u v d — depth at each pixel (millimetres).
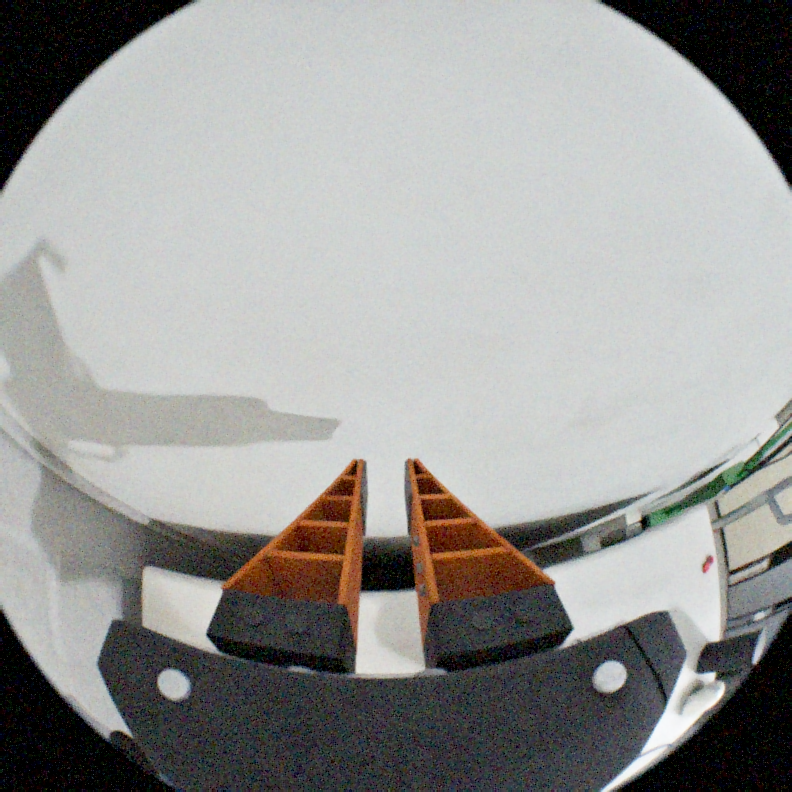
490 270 80
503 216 65
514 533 539
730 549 953
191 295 76
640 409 158
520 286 84
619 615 277
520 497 291
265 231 65
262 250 69
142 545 381
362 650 259
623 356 113
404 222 67
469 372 118
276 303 84
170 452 163
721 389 149
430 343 103
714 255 61
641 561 322
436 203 63
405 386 123
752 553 724
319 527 73
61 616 122
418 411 139
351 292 84
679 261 68
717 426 224
